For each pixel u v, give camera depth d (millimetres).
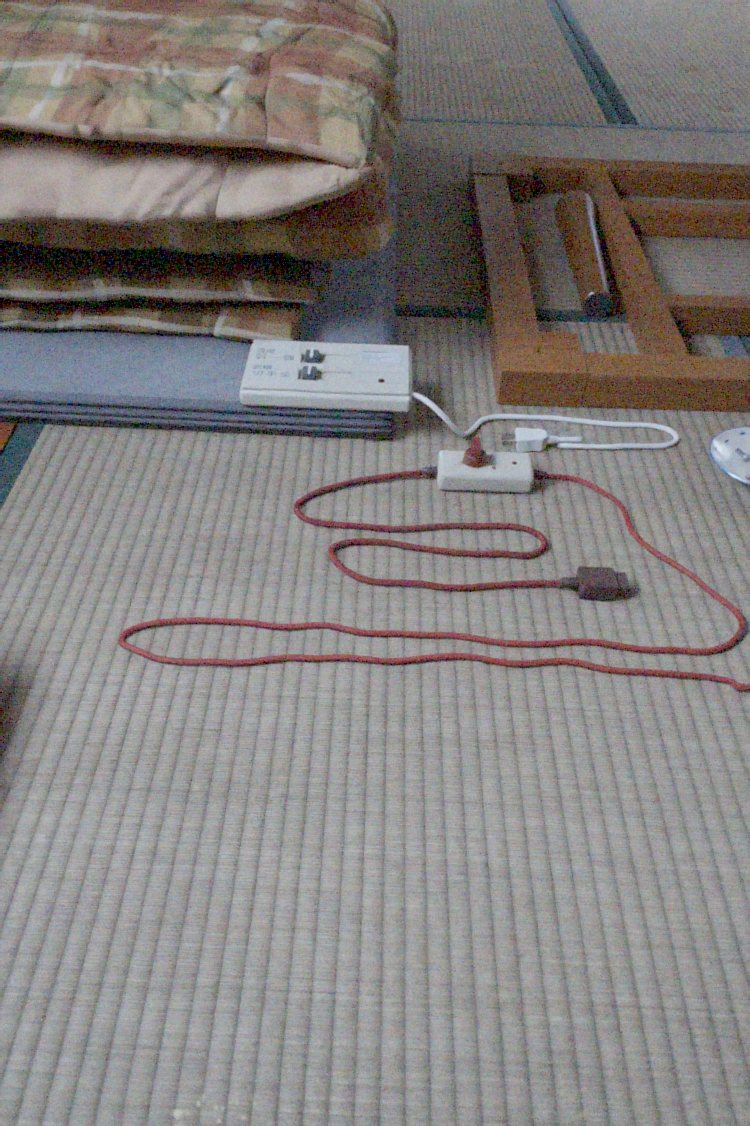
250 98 980
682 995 603
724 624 856
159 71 994
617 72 2240
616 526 958
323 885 653
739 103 2077
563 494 997
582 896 652
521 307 1223
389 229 1094
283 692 781
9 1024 580
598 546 934
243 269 1138
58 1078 558
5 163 985
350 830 685
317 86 1009
